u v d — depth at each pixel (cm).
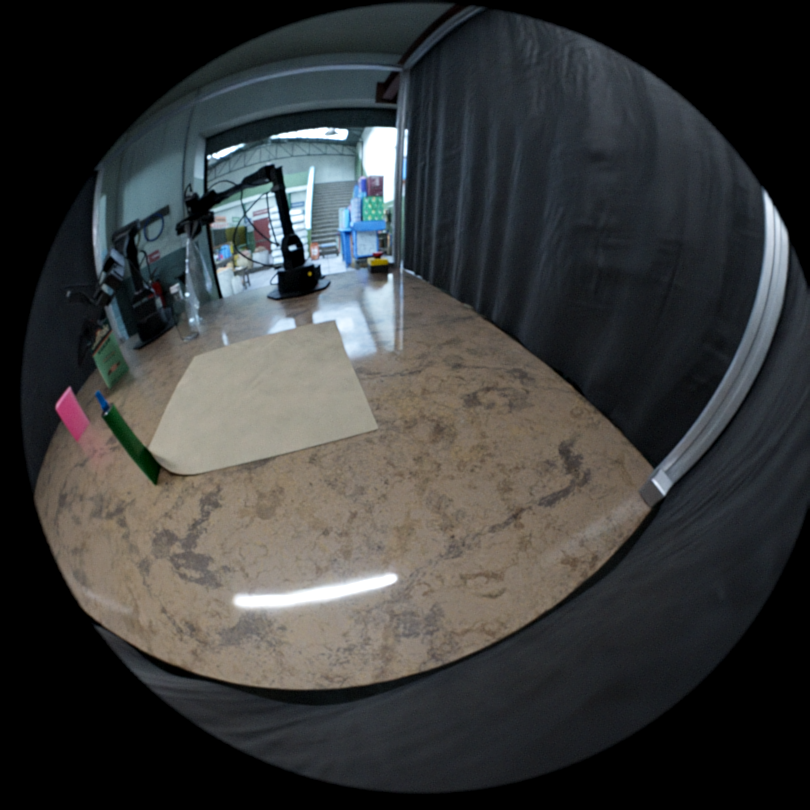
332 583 13.4
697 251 10.2
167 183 59.1
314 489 19.4
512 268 39.4
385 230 677.4
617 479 20.3
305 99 66.6
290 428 24.5
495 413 28.0
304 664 7.9
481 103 23.5
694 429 13.8
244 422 24.5
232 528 15.0
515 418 27.4
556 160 20.7
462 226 48.2
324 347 38.3
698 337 13.4
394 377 32.5
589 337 29.5
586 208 20.9
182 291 130.7
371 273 83.9
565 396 31.1
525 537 16.7
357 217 372.2
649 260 16.3
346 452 22.8
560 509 18.4
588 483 20.3
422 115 41.8
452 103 29.6
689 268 12.2
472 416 27.4
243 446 21.8
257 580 12.2
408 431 25.3
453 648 10.1
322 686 6.7
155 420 22.6
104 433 17.5
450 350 38.9
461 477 21.3
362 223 381.4
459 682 6.2
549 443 24.5
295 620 10.6
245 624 9.0
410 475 21.3
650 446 21.9
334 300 58.1
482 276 48.4
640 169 11.0
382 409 27.7
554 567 14.4
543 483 20.7
